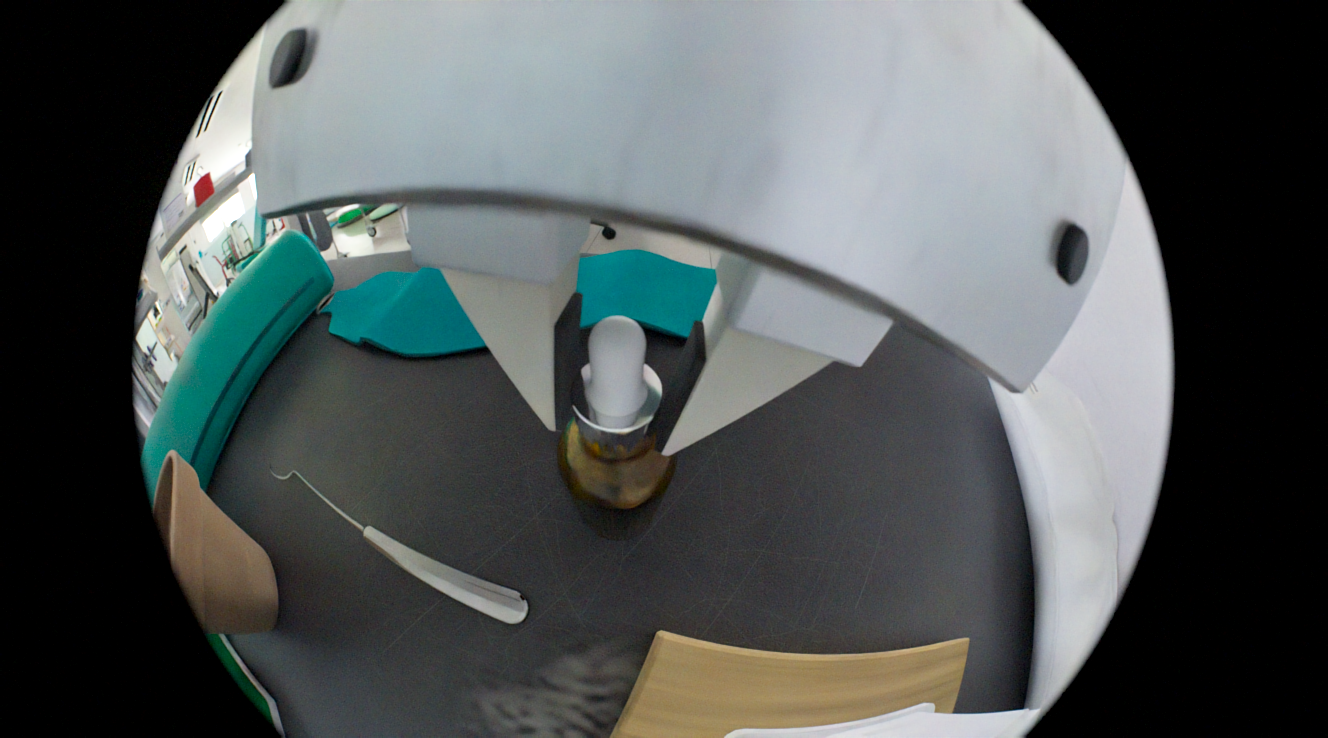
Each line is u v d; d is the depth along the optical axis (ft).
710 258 4.708
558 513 0.426
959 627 0.242
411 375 0.554
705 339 0.180
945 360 0.799
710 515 0.446
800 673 0.236
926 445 0.553
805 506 0.460
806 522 0.440
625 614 0.337
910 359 0.765
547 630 0.305
